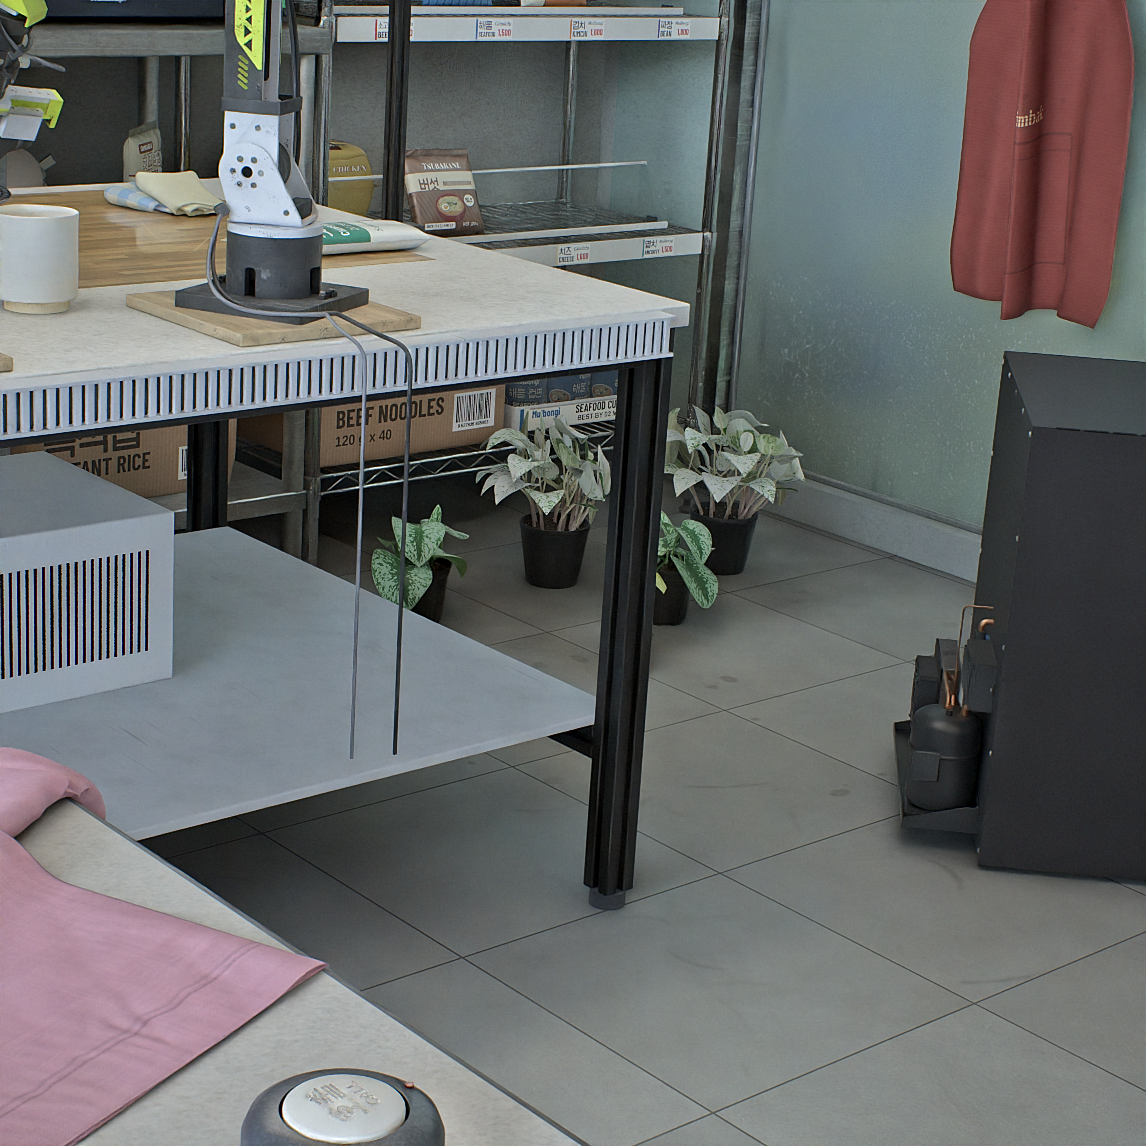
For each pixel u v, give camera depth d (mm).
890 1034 2462
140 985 875
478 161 4395
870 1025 2478
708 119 4342
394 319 2270
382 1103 765
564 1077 2334
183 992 872
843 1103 2319
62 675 2590
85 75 3810
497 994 2493
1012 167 3714
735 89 4300
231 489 3664
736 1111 2292
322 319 2246
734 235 4380
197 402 2097
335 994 882
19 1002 857
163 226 2776
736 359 4456
